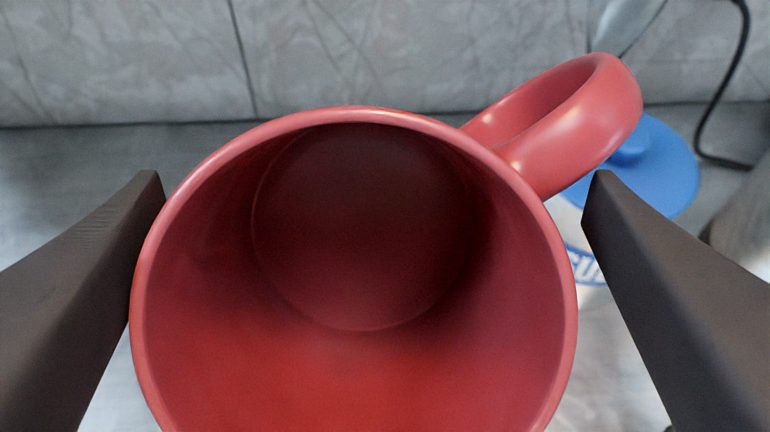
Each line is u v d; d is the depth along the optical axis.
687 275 0.089
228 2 0.515
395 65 0.585
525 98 0.170
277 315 0.183
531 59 0.591
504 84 0.617
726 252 0.462
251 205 0.189
